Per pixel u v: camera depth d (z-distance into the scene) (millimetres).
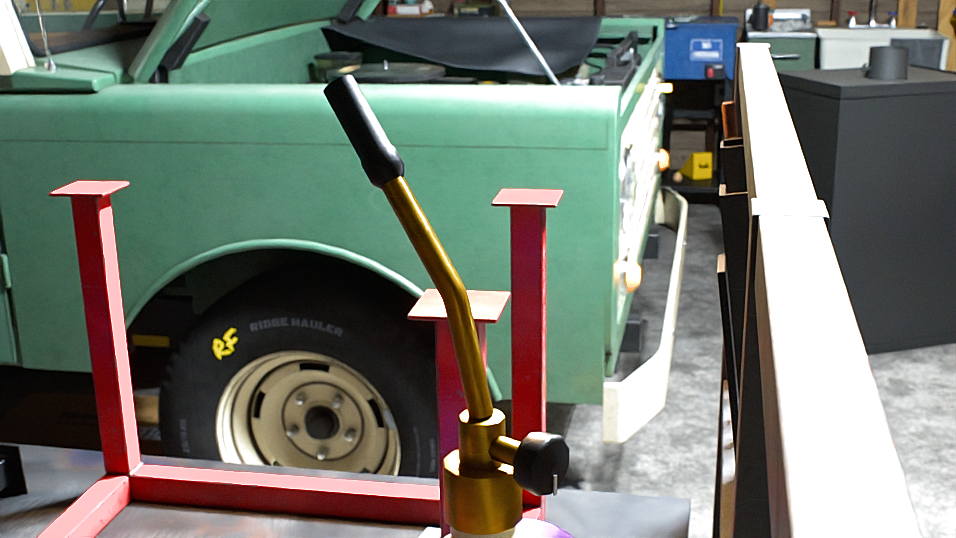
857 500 196
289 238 2317
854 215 3738
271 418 2614
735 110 852
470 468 447
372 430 2555
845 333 274
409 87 2233
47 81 2339
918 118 3698
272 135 2258
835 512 192
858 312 3853
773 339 272
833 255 338
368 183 2246
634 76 2761
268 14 3087
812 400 237
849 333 274
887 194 3749
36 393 3740
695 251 5183
